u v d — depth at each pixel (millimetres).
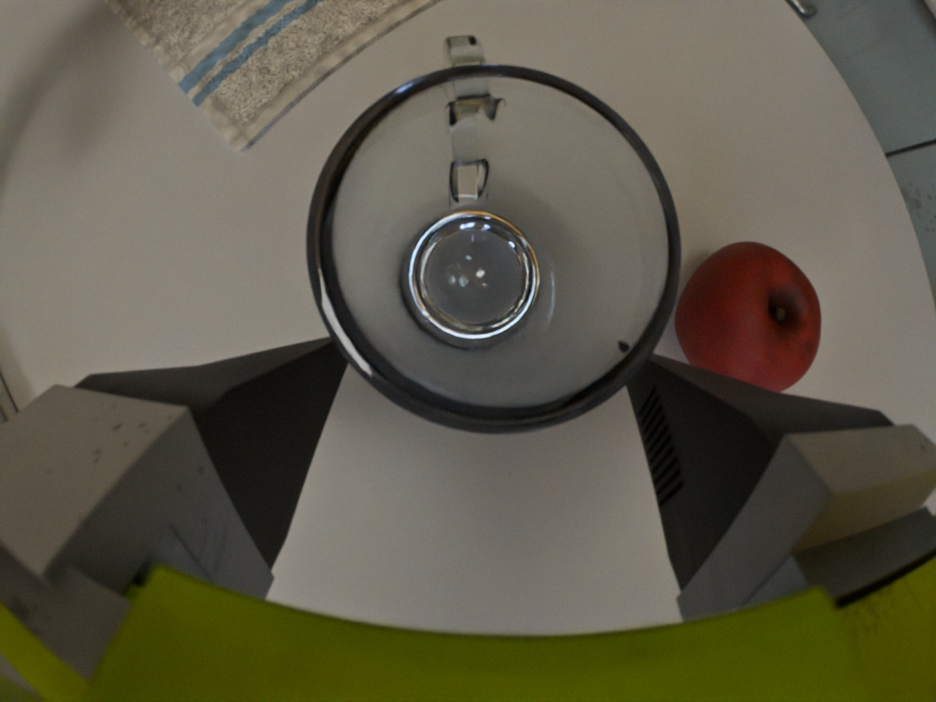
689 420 61
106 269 150
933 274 213
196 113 144
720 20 147
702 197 161
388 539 173
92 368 156
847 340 175
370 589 177
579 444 172
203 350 159
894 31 101
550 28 147
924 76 102
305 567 174
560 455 172
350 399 165
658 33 148
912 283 175
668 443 68
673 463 64
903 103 144
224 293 156
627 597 186
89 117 136
